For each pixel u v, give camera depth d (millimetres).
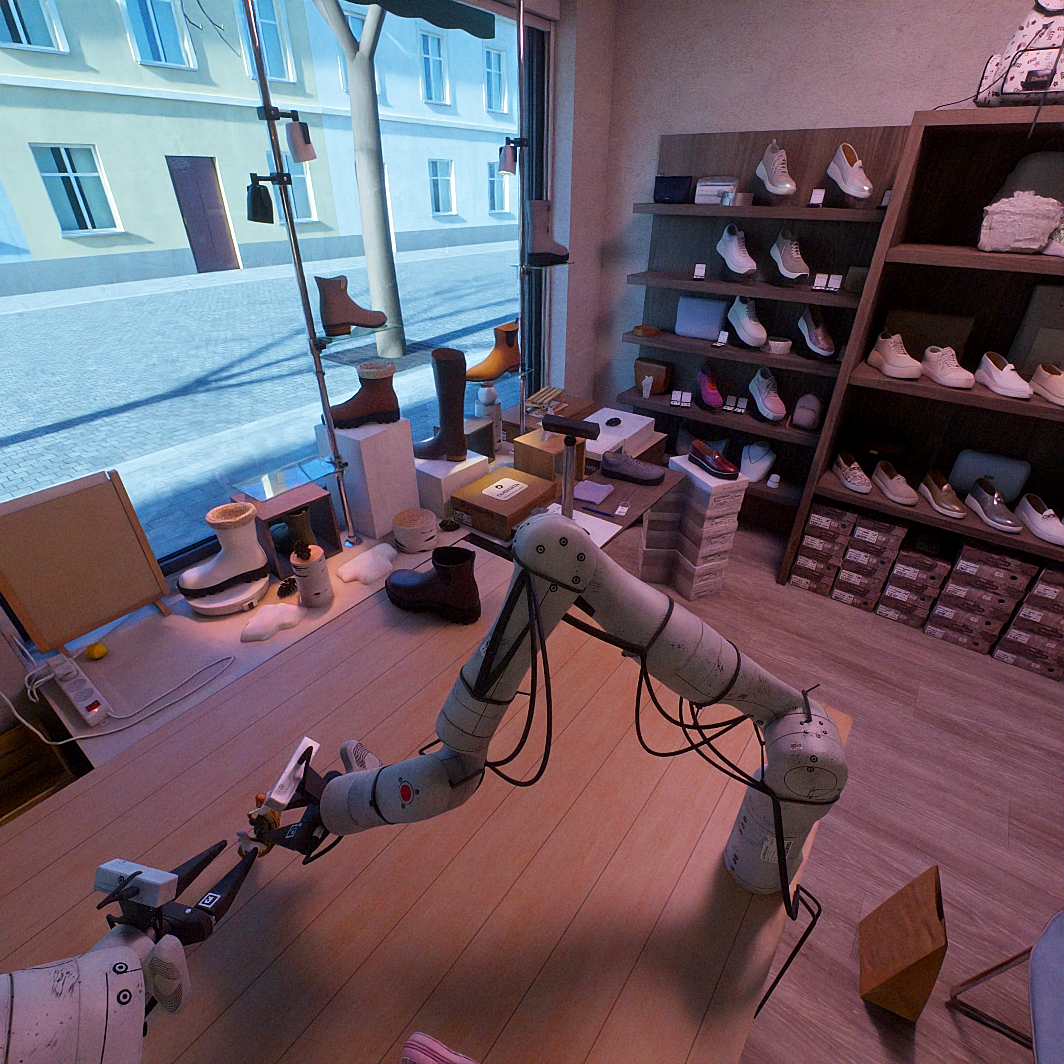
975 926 1415
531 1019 692
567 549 582
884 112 2085
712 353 2640
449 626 1322
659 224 2744
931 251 1812
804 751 654
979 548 2118
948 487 2174
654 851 872
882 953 1272
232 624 1651
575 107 2469
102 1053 296
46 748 1526
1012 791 1739
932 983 1163
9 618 1535
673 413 2897
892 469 2346
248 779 976
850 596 2510
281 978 726
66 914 787
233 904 803
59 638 1518
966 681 2137
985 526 2077
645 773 990
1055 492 2240
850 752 1867
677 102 2489
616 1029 683
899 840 1610
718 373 2887
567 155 2571
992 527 2071
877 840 1611
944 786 1757
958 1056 1195
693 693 649
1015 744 1889
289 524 1814
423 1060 583
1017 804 1702
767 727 721
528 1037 676
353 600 1750
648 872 845
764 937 769
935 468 2467
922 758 1846
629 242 2898
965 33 1869
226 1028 680
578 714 1102
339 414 1901
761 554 2885
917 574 2294
